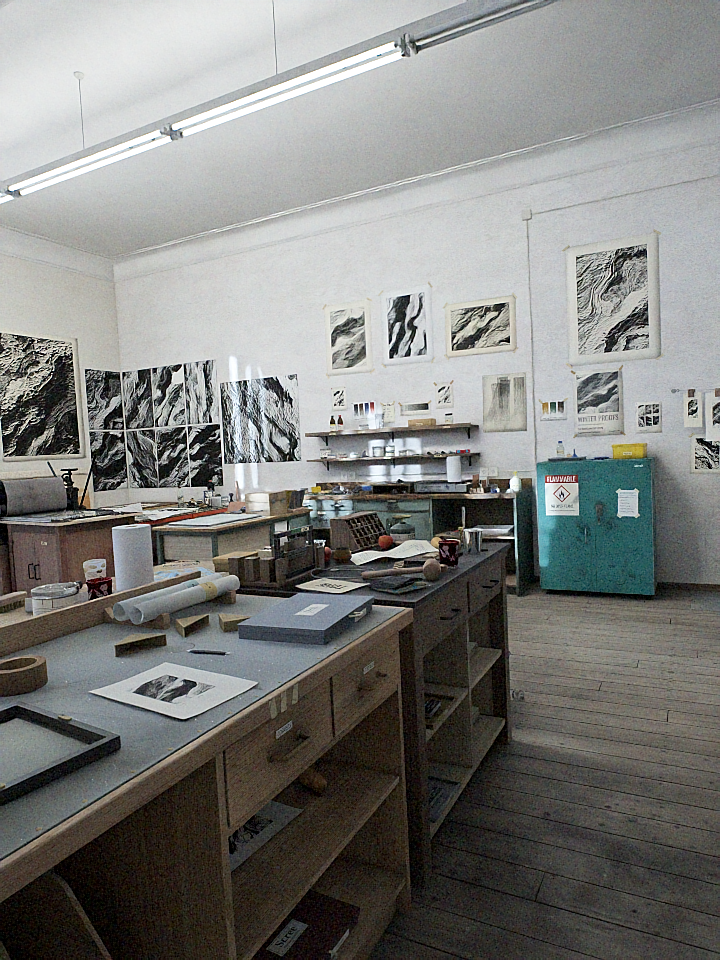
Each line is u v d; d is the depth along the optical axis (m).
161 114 4.689
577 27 3.925
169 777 0.955
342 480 6.900
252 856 1.477
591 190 5.527
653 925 1.743
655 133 5.206
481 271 6.027
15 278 7.040
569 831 2.181
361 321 6.649
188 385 7.806
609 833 2.161
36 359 7.247
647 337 5.407
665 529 5.457
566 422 5.771
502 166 5.764
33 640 1.600
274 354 7.188
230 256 7.369
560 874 1.968
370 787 1.752
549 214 5.704
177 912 1.180
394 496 5.908
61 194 6.002
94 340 7.964
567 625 4.568
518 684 3.516
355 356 6.710
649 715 3.045
